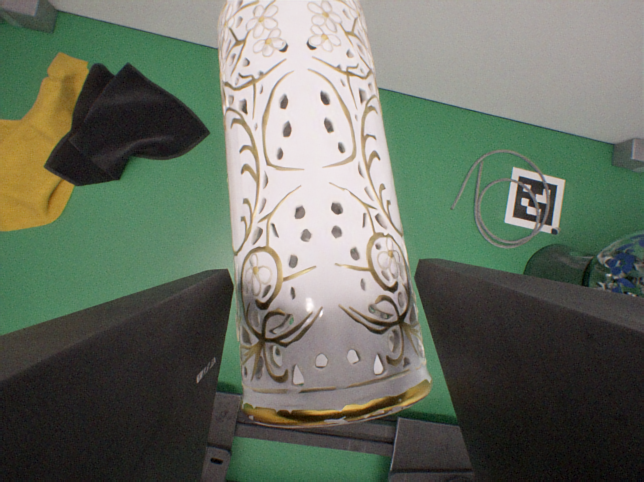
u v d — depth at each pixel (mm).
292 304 93
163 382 60
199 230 477
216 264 476
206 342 83
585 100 464
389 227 107
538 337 51
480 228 521
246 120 110
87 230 460
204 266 474
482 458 71
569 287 57
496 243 523
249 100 110
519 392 56
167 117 478
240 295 108
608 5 320
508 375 59
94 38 480
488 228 528
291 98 105
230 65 122
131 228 467
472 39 392
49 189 442
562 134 554
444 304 88
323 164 101
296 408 88
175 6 427
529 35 372
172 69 489
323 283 93
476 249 523
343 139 104
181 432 66
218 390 462
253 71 111
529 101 489
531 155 545
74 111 450
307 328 91
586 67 404
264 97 107
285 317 94
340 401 87
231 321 473
